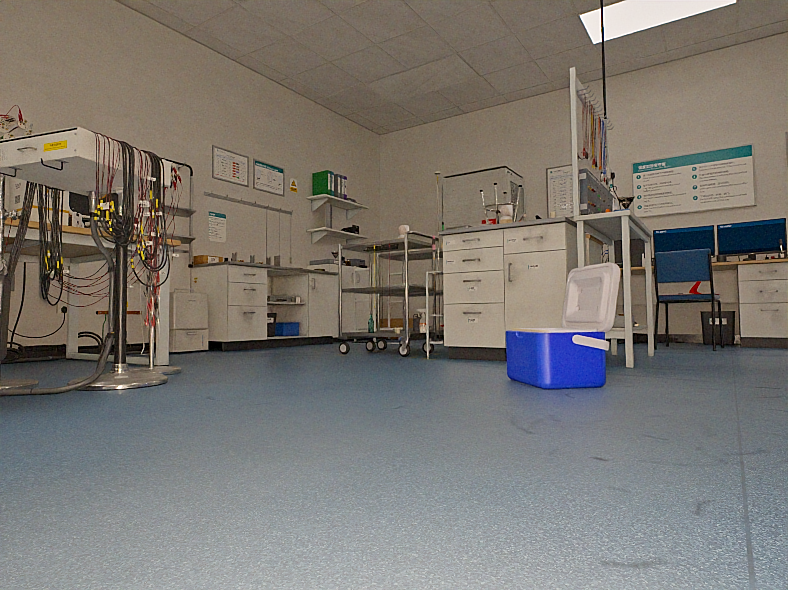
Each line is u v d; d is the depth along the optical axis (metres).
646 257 3.609
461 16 4.533
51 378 2.513
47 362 3.466
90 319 4.003
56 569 0.587
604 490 0.836
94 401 1.794
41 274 2.274
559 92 6.014
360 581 0.555
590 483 0.872
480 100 6.299
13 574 0.575
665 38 4.920
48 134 1.888
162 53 4.599
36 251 3.338
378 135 7.453
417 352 4.133
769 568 0.574
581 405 1.629
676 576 0.559
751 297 4.321
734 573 0.564
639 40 4.952
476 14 4.505
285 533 0.681
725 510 0.745
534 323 3.089
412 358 3.539
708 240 4.954
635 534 0.667
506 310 3.192
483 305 3.280
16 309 3.588
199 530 0.692
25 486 0.881
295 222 5.953
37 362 3.473
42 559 0.611
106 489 0.863
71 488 0.869
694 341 5.148
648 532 0.673
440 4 4.356
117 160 1.996
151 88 4.499
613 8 4.407
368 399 1.788
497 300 3.228
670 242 5.123
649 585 0.541
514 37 4.875
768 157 4.866
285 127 5.868
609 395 1.827
